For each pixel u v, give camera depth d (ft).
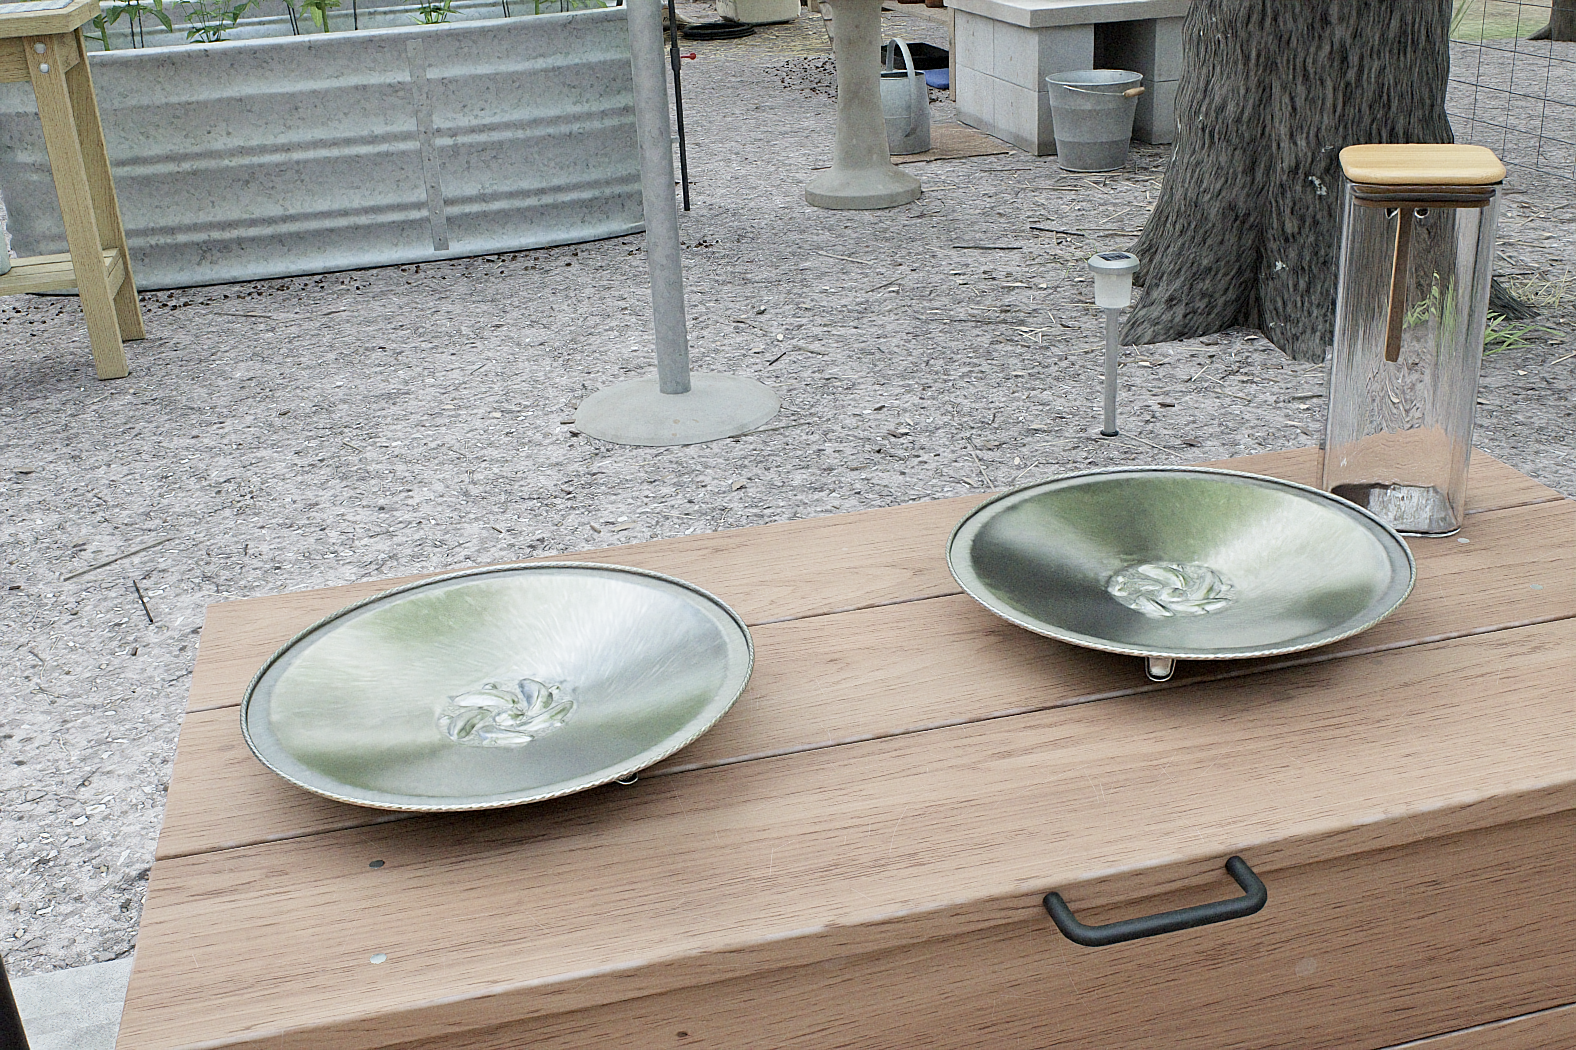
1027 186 15.648
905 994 2.727
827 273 13.082
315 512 8.923
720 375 10.534
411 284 13.476
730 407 9.895
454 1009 2.478
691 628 3.315
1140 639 3.182
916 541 3.946
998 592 3.380
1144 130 17.464
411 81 13.523
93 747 6.664
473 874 2.766
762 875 2.721
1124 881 2.695
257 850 2.865
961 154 17.315
